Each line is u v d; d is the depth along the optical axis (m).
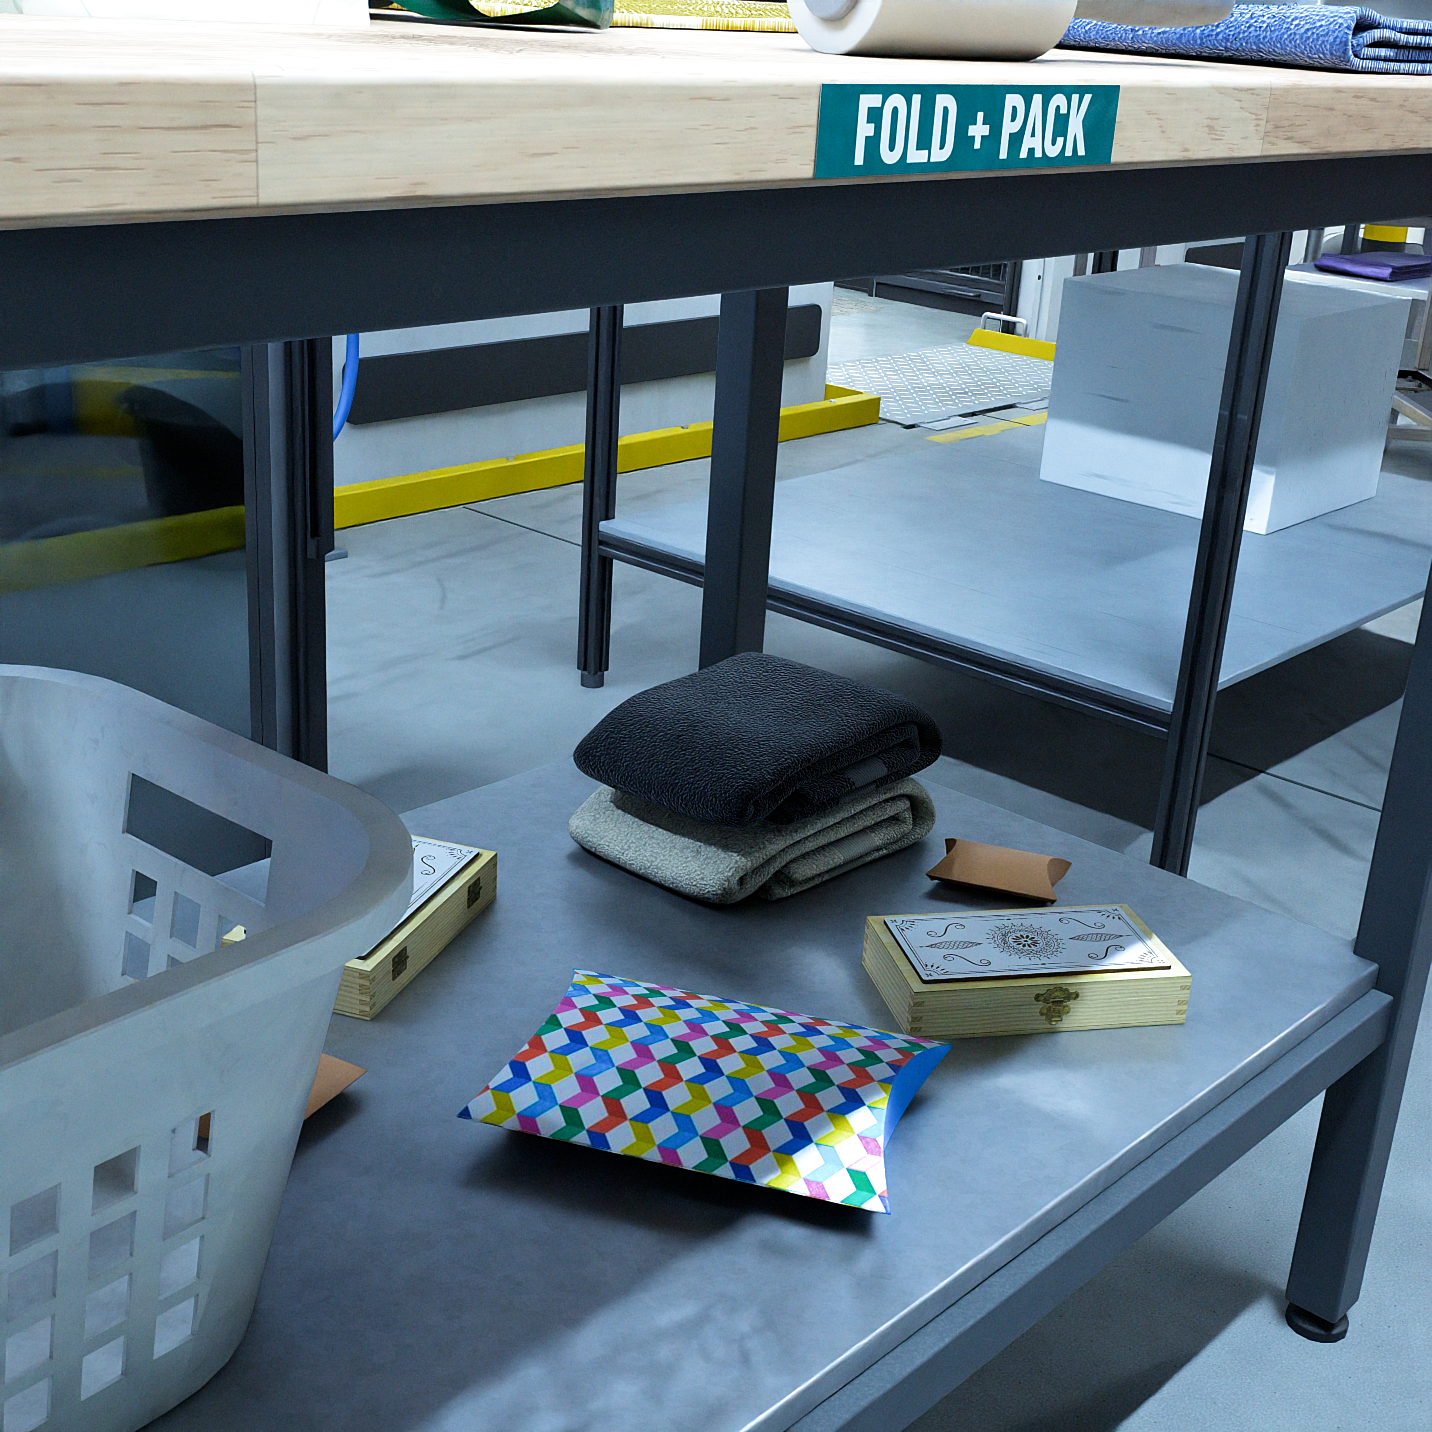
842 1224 0.974
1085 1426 1.282
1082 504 2.677
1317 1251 1.359
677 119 0.509
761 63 0.574
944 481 2.753
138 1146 0.731
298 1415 0.824
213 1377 0.842
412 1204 0.968
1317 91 0.766
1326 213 0.881
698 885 1.282
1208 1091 1.117
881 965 1.194
